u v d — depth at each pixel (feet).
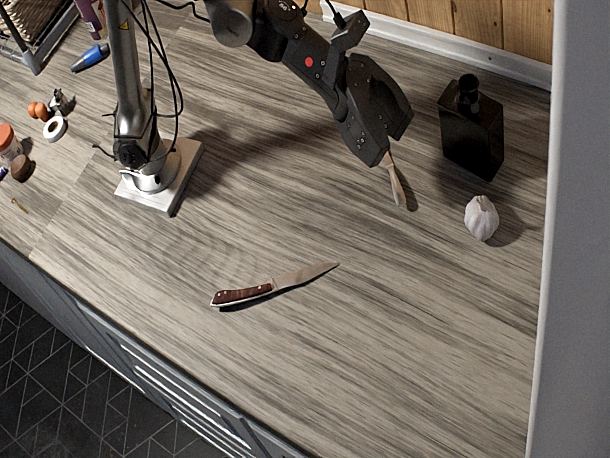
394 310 3.415
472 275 3.389
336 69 3.216
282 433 3.264
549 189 1.184
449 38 4.009
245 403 3.385
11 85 5.312
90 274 4.056
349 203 3.799
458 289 3.374
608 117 0.973
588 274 1.274
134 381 6.372
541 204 3.472
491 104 3.388
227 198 4.049
